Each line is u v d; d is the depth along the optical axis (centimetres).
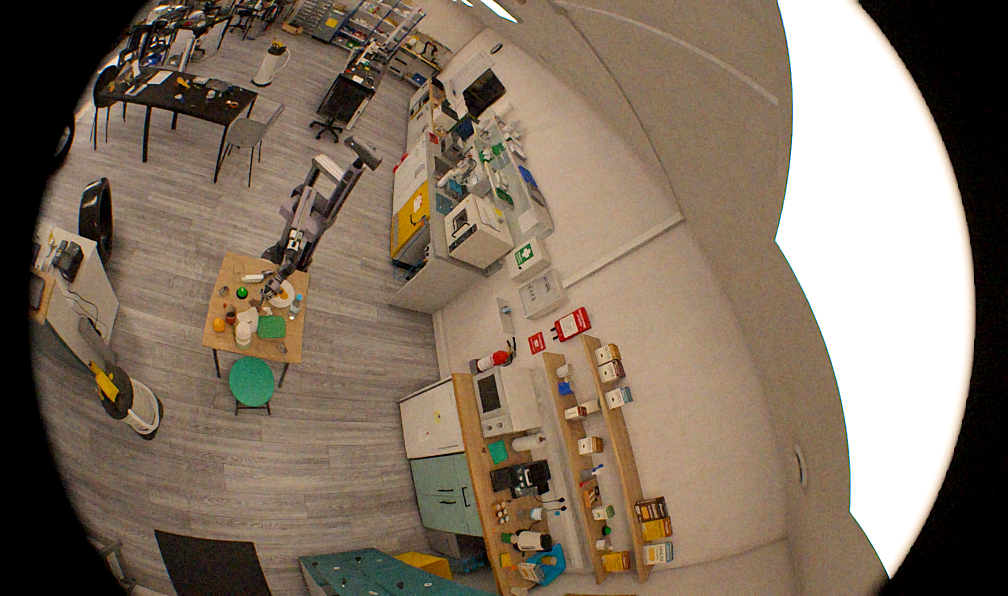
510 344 239.3
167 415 90.2
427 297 293.3
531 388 205.0
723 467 118.5
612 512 145.4
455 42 533.1
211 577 52.2
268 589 80.4
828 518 23.9
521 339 241.5
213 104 114.0
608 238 204.5
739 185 46.4
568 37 81.1
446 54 561.9
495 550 143.1
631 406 169.2
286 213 153.5
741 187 45.9
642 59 45.0
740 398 123.1
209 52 143.0
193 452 96.7
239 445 128.2
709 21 15.2
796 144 15.6
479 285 290.4
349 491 174.0
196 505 78.7
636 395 168.8
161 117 98.5
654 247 178.7
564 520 171.9
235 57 192.1
